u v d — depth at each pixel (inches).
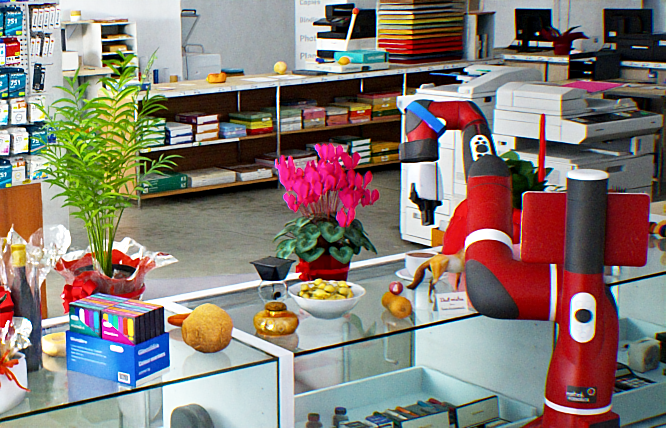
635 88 358.03
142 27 488.45
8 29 222.24
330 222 132.68
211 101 402.38
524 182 142.12
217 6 614.68
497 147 271.95
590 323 102.75
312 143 411.50
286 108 395.45
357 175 132.10
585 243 101.86
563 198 103.75
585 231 101.67
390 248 307.64
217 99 403.33
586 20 517.04
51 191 301.48
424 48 423.52
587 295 102.52
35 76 237.69
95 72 452.42
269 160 399.34
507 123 269.34
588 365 103.15
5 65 231.10
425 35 417.20
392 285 124.23
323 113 397.08
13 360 100.91
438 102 135.31
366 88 431.32
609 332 103.80
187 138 375.18
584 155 259.84
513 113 267.45
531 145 272.49
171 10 493.33
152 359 108.49
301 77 392.13
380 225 334.04
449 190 295.07
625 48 383.93
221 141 380.20
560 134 256.83
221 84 381.96
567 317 103.78
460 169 290.92
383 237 319.83
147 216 359.45
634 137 261.06
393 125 439.68
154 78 490.67
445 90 294.72
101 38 470.14
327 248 134.28
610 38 403.04
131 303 110.46
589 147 269.72
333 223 131.63
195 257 307.26
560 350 104.92
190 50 611.51
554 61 408.02
